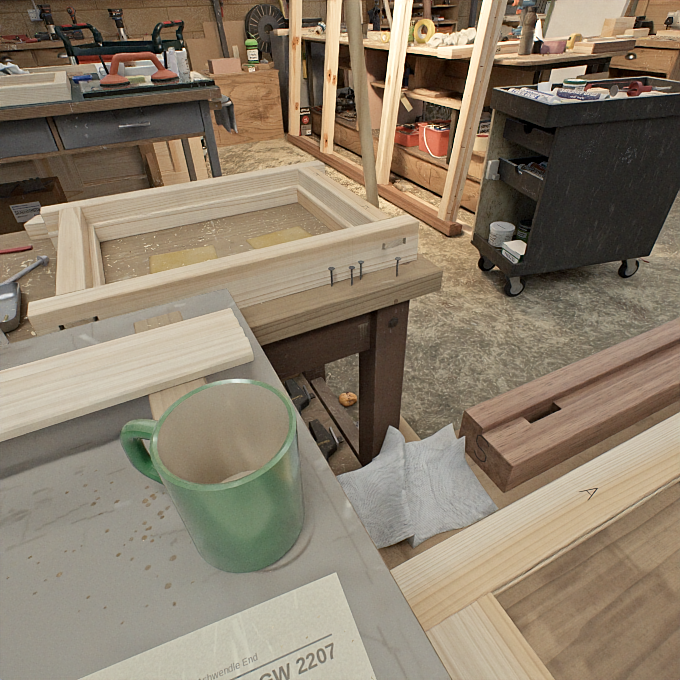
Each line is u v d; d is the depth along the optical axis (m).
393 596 0.265
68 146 1.759
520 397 0.612
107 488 0.330
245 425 0.303
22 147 1.697
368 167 0.832
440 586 0.455
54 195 2.209
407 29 2.670
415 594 0.450
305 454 0.350
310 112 4.510
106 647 0.248
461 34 2.680
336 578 0.274
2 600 0.270
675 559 0.501
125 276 0.733
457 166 2.426
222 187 0.898
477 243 2.153
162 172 2.994
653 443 0.590
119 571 0.281
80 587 0.274
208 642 0.248
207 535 0.249
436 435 0.640
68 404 0.321
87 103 1.668
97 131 1.775
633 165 1.742
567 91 1.694
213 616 0.259
